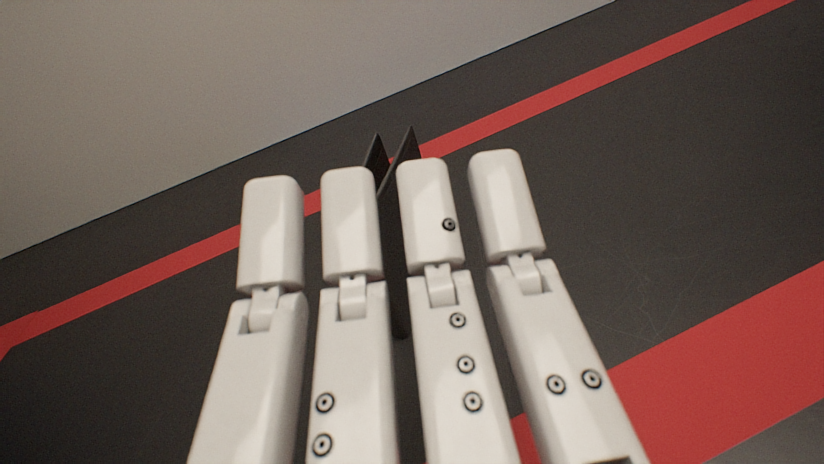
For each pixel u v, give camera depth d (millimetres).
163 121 423
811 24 309
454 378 63
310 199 332
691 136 243
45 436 208
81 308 303
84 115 396
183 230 361
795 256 160
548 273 78
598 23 468
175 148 442
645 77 323
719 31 349
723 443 119
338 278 84
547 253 202
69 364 251
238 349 69
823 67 258
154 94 405
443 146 335
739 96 261
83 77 378
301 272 86
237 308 78
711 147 229
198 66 404
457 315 71
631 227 199
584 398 60
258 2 390
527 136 305
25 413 227
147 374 222
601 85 335
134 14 363
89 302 307
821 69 257
